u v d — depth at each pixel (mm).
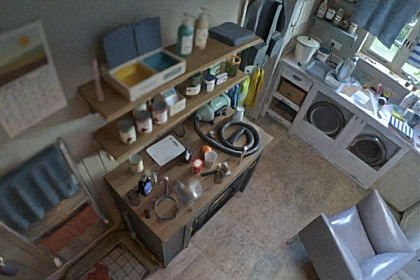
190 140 1768
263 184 2667
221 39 1329
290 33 2443
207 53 1249
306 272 2093
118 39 905
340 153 2782
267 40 2015
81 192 1261
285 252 2206
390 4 1246
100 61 988
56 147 949
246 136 1863
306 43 2477
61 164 1007
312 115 2800
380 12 1296
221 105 1841
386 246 1692
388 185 2506
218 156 1711
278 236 2305
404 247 1600
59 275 1709
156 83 1003
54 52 793
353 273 1436
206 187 1546
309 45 2467
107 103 932
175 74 1066
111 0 841
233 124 1895
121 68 997
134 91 928
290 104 2927
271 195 2592
